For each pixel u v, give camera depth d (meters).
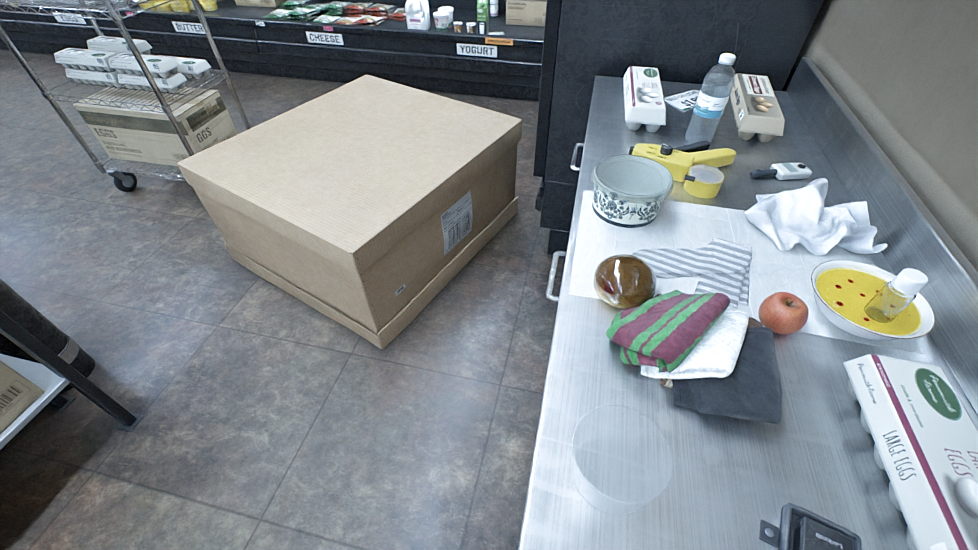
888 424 0.520
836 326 0.669
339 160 1.757
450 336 1.784
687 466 0.540
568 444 0.560
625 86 1.249
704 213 0.898
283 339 1.777
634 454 0.550
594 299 0.735
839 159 0.990
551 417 0.586
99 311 1.886
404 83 3.501
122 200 2.461
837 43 1.164
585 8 1.369
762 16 1.279
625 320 0.645
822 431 0.571
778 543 0.481
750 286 0.753
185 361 1.704
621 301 0.694
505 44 3.070
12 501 1.347
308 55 3.460
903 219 0.770
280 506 1.334
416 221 1.582
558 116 1.633
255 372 1.668
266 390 1.613
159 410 1.559
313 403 1.576
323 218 1.479
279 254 1.745
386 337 1.721
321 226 1.449
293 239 1.535
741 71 1.390
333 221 1.467
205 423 1.524
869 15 1.044
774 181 0.981
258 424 1.520
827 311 0.660
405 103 2.125
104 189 2.539
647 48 1.406
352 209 1.513
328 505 1.335
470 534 1.278
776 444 0.559
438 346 1.749
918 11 0.883
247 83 3.619
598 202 0.871
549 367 0.642
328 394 1.601
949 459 0.476
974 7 0.750
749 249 0.797
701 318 0.606
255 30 3.449
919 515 0.458
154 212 2.381
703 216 0.891
